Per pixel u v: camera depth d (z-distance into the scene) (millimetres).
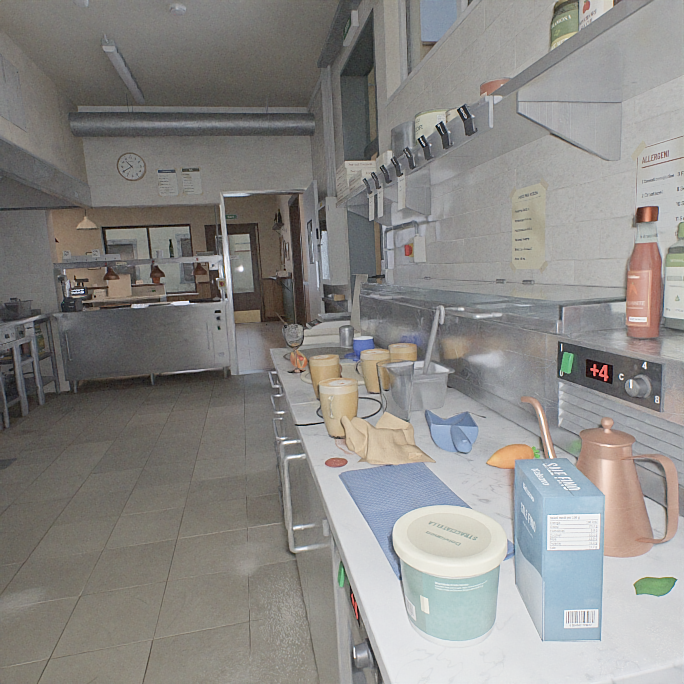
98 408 4773
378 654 495
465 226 2029
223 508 2624
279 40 3982
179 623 1781
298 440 1304
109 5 3332
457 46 1966
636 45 844
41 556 2265
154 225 11085
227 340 5682
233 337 5898
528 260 1600
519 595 553
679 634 485
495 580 484
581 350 820
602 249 1274
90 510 2684
